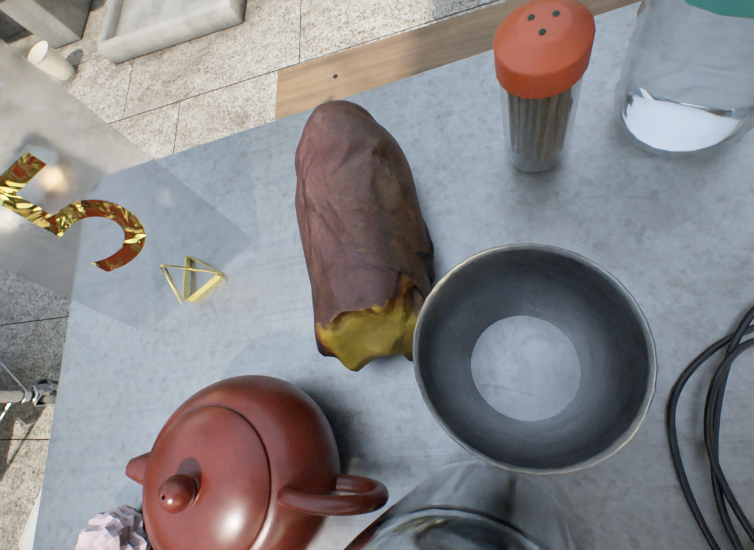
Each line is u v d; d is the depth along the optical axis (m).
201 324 0.276
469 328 0.190
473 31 0.537
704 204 0.197
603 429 0.127
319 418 0.200
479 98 0.254
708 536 0.162
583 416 0.155
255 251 0.279
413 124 0.265
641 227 0.203
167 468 0.177
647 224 0.203
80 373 0.301
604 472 0.181
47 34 1.426
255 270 0.274
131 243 0.240
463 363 0.193
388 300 0.181
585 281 0.137
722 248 0.189
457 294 0.155
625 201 0.209
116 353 0.294
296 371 0.244
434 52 0.549
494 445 0.136
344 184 0.201
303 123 0.296
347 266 0.188
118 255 0.241
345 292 0.184
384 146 0.213
